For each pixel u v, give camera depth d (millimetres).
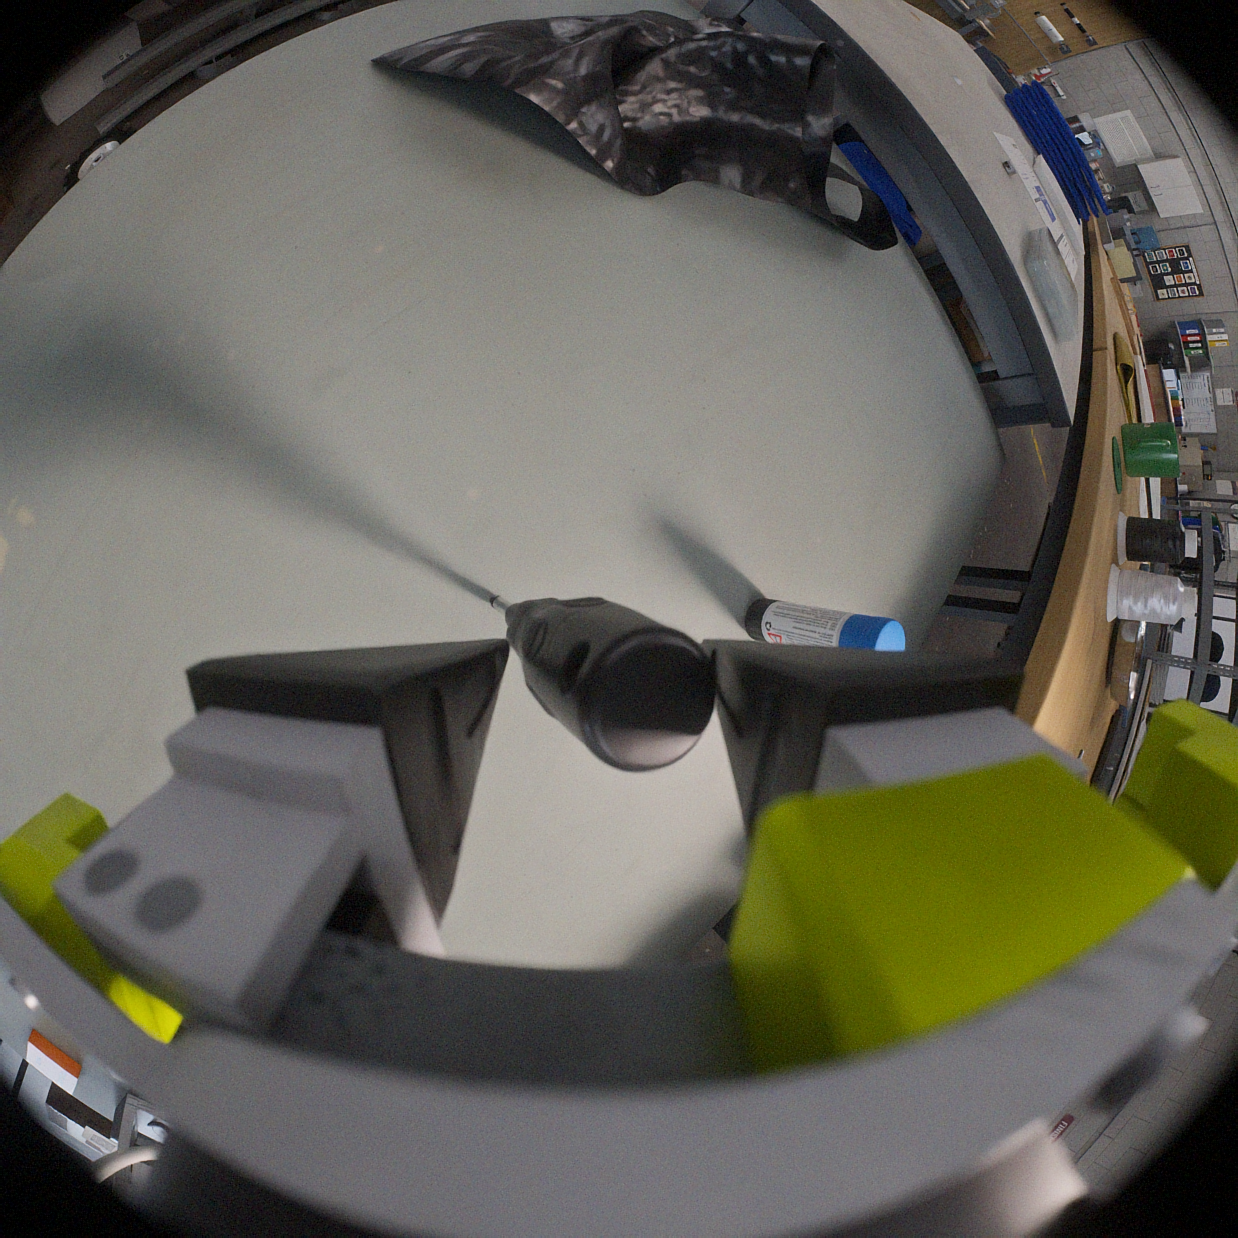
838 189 284
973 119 292
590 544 232
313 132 139
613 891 261
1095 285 483
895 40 224
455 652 65
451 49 134
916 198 331
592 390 224
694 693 77
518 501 216
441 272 186
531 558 222
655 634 73
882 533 322
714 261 243
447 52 133
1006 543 1948
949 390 356
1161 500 2176
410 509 197
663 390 239
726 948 1415
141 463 140
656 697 74
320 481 179
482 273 194
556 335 213
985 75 398
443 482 201
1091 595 305
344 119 144
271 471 169
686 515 252
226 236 136
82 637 131
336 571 187
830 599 304
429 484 199
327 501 182
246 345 155
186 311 137
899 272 319
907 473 331
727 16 242
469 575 211
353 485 185
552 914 246
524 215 197
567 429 221
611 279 220
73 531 125
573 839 246
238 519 165
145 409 137
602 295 220
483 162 182
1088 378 473
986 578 999
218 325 146
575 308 215
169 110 86
